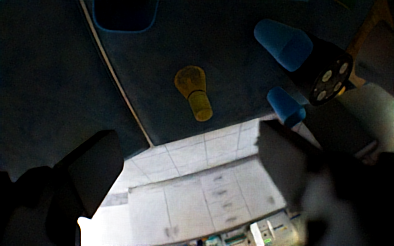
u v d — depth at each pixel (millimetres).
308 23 281
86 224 1915
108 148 66
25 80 185
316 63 234
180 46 275
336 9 256
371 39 294
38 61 184
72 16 178
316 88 260
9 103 183
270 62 346
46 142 274
